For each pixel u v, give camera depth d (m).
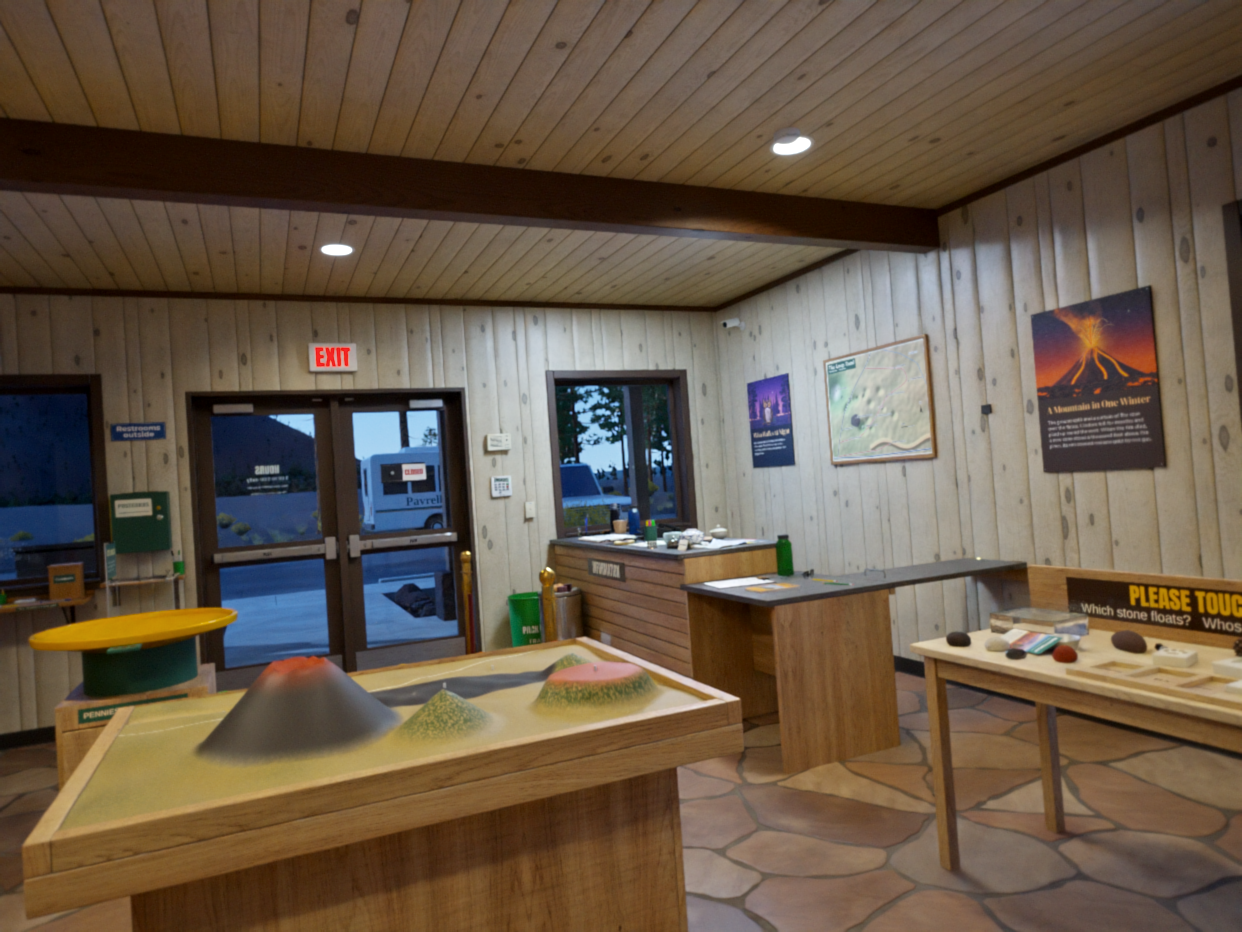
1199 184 3.347
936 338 4.676
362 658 5.705
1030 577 2.891
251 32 2.433
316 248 4.539
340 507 5.640
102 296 5.049
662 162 3.654
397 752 1.527
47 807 3.739
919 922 2.312
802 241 4.296
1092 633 2.627
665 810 1.691
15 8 2.242
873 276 5.118
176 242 4.288
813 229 4.254
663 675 1.936
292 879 1.396
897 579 3.872
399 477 5.877
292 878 1.396
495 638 5.955
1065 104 3.340
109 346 5.052
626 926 1.642
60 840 1.199
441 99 2.928
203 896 1.341
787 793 3.301
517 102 2.991
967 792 3.187
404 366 5.785
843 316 5.397
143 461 5.096
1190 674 2.039
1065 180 3.890
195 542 5.193
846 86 3.047
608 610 5.262
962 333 4.503
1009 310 4.217
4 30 2.343
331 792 1.355
